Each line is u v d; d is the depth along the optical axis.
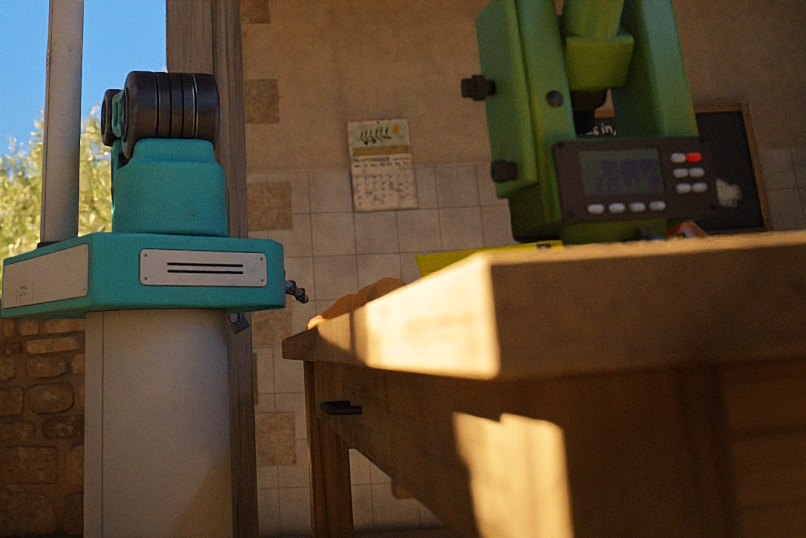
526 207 0.745
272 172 4.420
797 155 4.439
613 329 0.298
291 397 4.050
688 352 0.295
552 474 0.348
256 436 3.984
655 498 0.340
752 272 0.304
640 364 0.295
